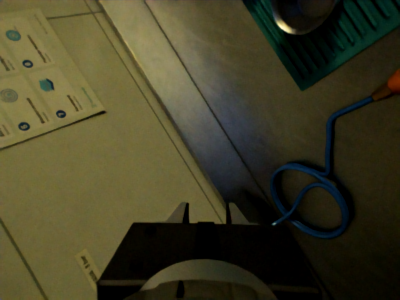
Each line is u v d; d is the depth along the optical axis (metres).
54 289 0.411
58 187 0.453
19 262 0.403
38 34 0.516
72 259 0.431
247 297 0.079
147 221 0.499
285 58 0.452
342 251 0.540
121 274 0.129
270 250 0.148
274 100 0.503
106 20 0.596
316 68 0.421
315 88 0.442
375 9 0.351
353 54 0.385
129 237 0.161
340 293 0.591
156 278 0.118
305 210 0.560
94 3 0.596
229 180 0.591
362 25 0.366
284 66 0.460
